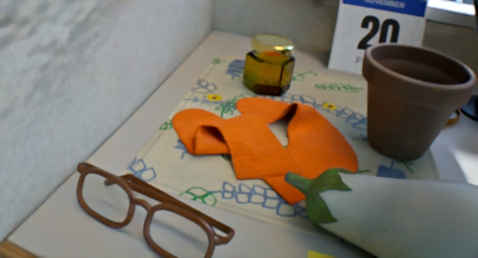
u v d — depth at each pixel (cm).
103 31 37.9
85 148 39.0
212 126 42.5
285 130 43.2
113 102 42.6
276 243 28.5
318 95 50.5
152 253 28.3
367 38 55.4
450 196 21.5
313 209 28.0
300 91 51.7
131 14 42.6
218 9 73.4
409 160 36.1
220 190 34.5
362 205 25.4
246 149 38.5
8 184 29.2
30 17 28.2
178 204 29.8
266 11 69.2
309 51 65.0
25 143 30.2
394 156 36.5
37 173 32.4
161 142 41.7
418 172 34.7
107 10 37.8
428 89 31.1
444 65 37.1
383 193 24.9
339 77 55.5
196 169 37.4
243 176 35.8
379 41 54.5
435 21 55.7
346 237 26.4
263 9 69.3
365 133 41.7
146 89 50.4
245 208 32.3
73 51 33.9
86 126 38.3
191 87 53.3
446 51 55.6
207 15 70.2
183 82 54.7
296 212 31.4
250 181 35.5
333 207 26.8
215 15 74.1
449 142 39.0
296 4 66.2
